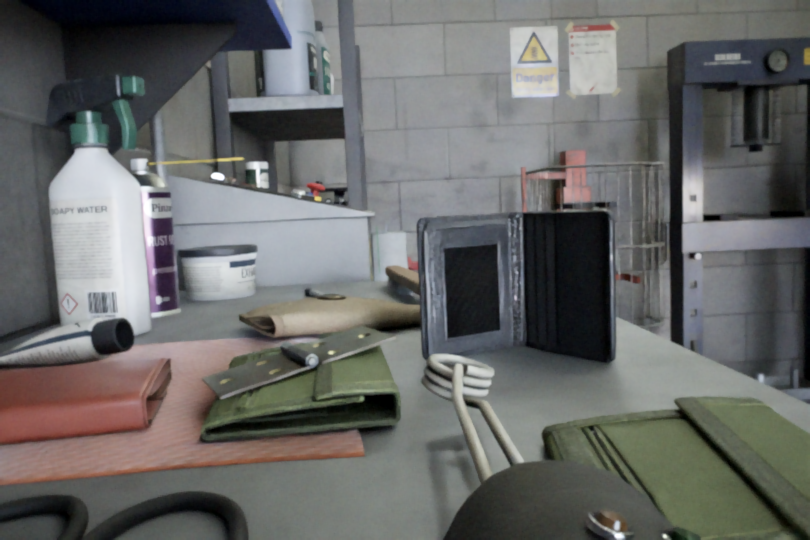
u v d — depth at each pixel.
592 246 0.458
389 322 0.605
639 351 0.487
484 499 0.145
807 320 2.840
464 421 0.254
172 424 0.363
